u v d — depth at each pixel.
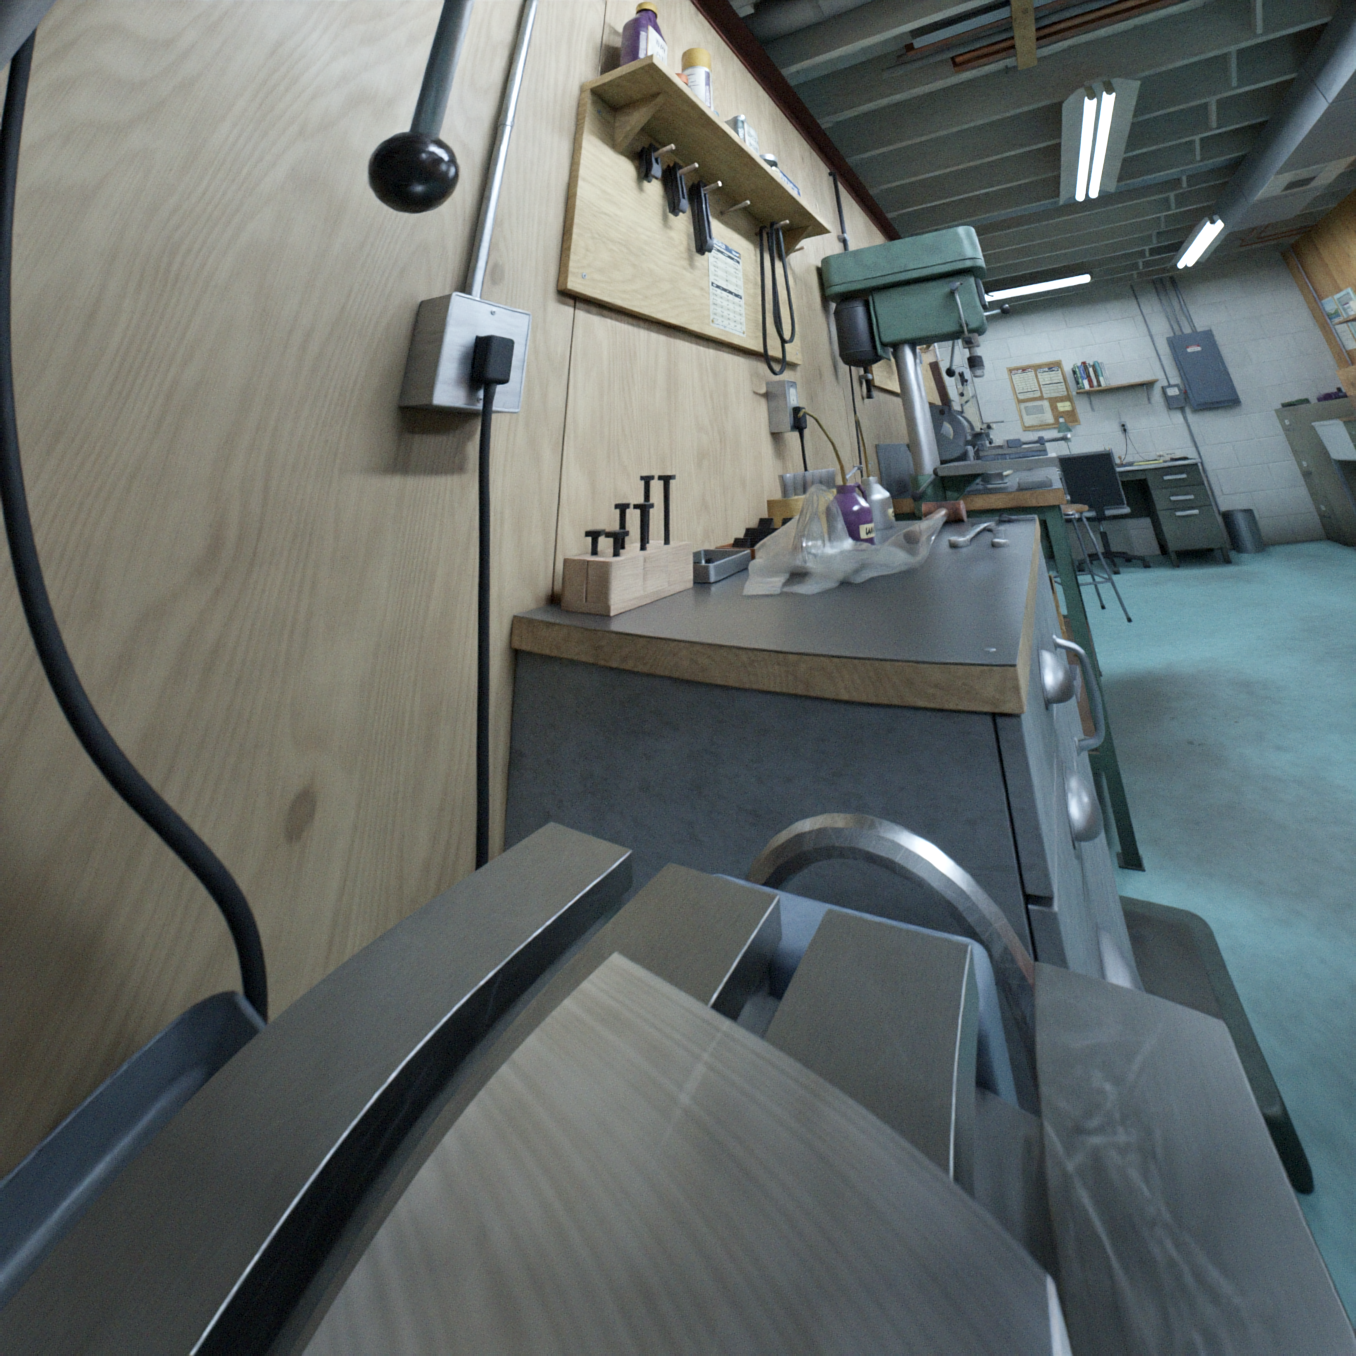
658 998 0.076
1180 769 1.405
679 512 0.804
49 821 0.233
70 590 0.267
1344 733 1.422
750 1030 0.107
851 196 2.571
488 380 0.502
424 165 0.184
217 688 0.309
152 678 0.284
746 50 1.919
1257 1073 0.678
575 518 0.630
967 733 0.329
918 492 1.341
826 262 1.730
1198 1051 0.083
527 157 0.745
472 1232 0.054
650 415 0.815
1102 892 0.508
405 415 0.493
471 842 0.402
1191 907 0.951
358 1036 0.090
